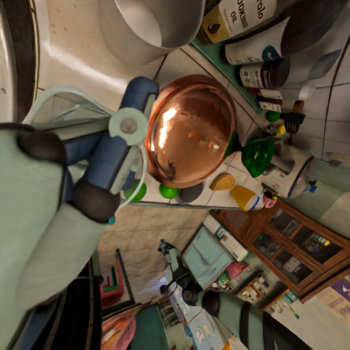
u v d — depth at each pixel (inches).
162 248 18.63
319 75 8.57
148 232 70.27
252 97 16.93
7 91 8.28
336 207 52.49
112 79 9.24
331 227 52.47
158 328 123.91
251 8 6.47
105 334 38.72
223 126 11.54
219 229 83.01
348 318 40.84
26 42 8.99
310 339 53.17
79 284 15.37
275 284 62.82
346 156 23.61
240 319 10.42
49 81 7.44
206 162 12.57
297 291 45.06
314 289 42.00
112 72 8.99
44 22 6.54
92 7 6.97
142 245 73.32
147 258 82.54
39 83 7.28
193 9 5.90
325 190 56.08
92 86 8.81
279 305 59.93
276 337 9.15
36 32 6.55
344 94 12.96
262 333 9.50
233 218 74.50
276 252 53.21
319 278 41.90
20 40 8.55
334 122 17.04
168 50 6.02
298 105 13.14
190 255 90.52
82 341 12.29
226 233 77.70
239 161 22.38
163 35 8.76
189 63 11.28
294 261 47.64
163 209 67.29
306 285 43.65
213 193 22.87
